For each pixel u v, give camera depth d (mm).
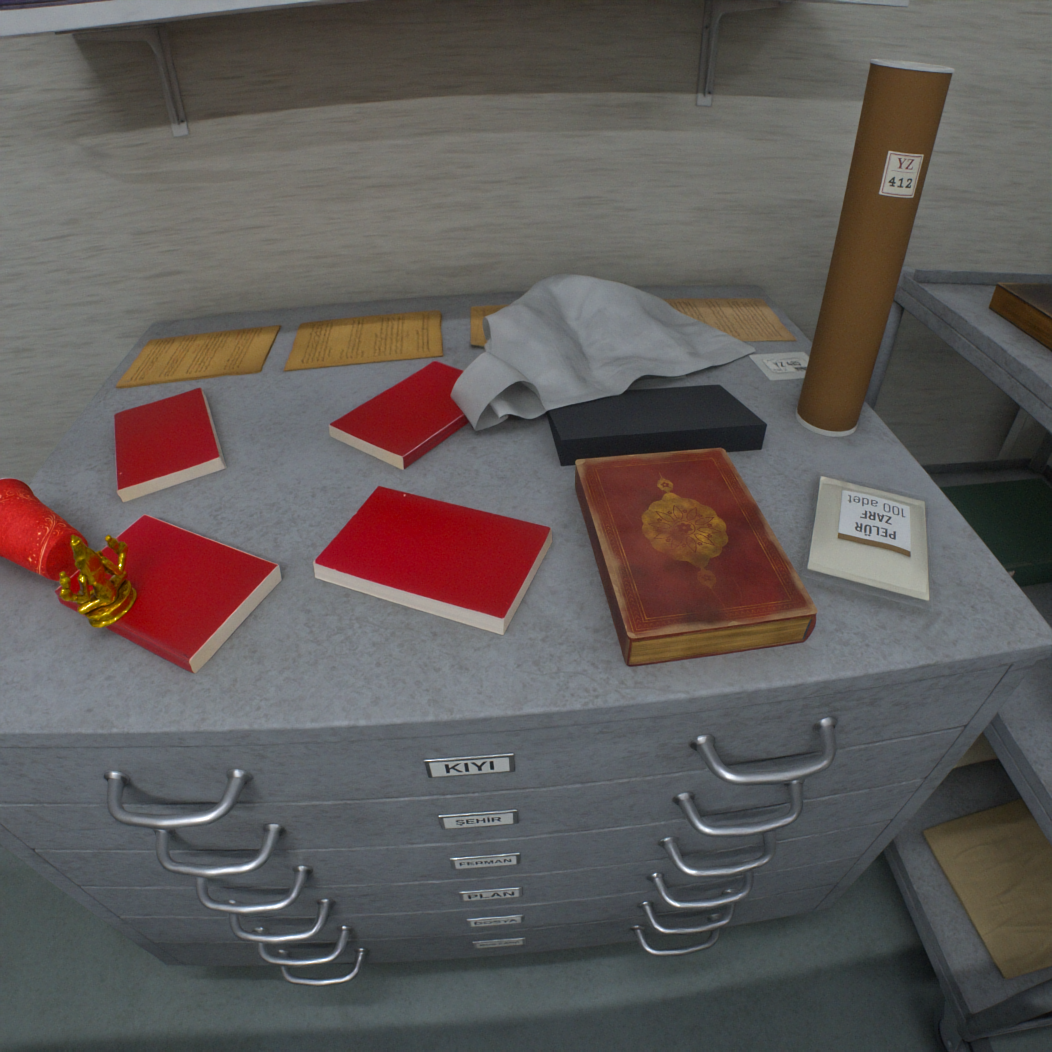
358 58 837
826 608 544
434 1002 934
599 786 567
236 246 983
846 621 532
